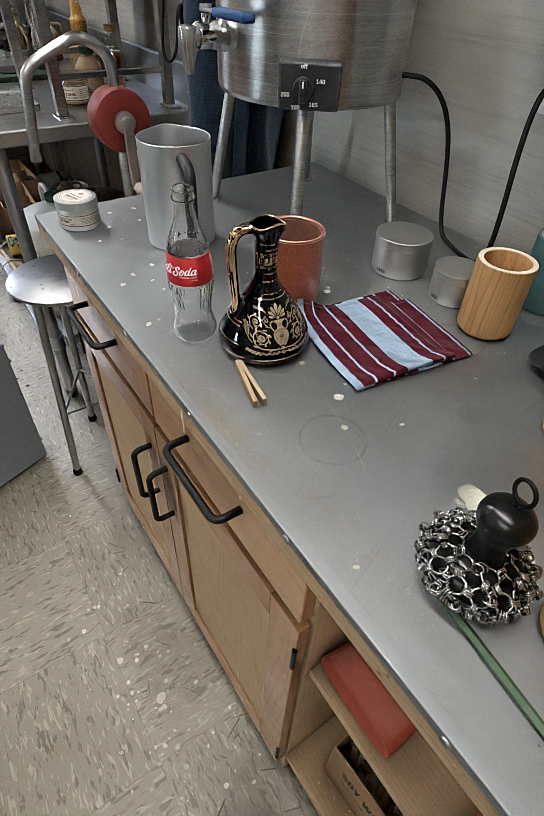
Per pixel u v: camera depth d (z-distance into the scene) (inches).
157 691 43.32
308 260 23.53
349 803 34.18
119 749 40.15
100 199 75.94
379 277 28.99
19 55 56.87
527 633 14.17
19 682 43.42
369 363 22.63
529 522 12.89
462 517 15.24
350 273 29.21
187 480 22.97
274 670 27.32
